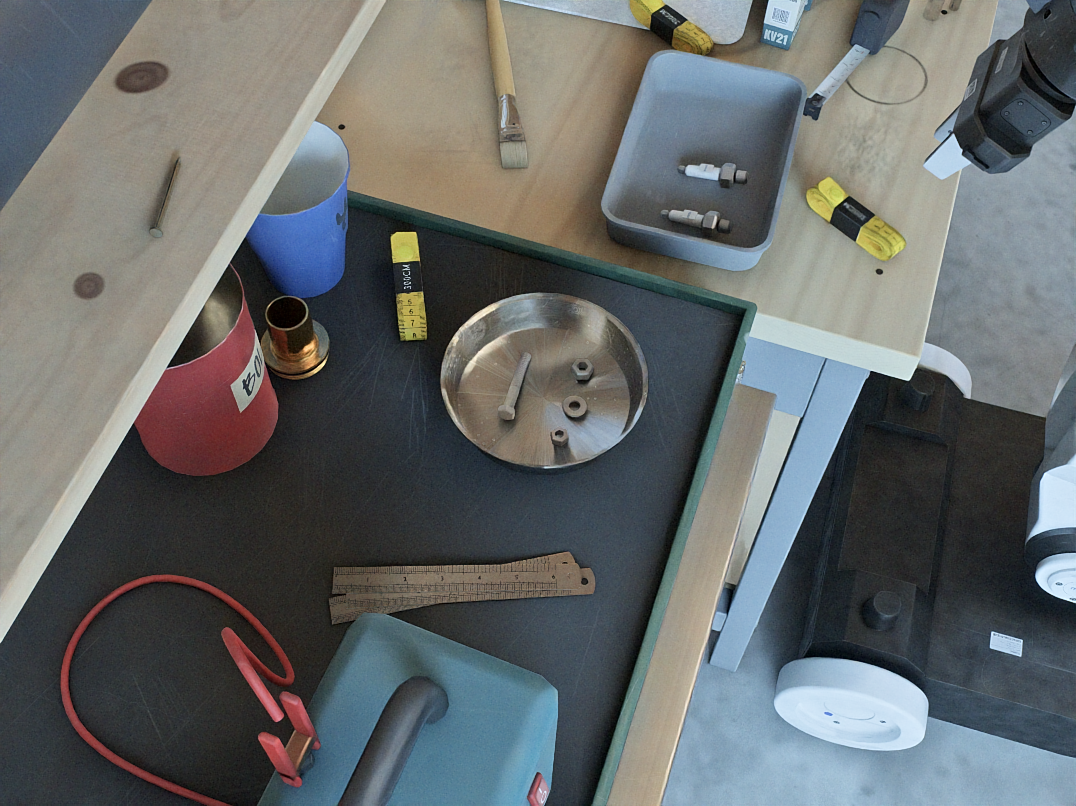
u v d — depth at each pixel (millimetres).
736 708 1779
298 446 906
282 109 643
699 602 880
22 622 832
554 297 930
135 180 617
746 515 1718
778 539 1436
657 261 1088
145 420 837
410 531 871
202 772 782
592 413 910
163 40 669
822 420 1211
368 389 933
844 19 1253
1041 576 1597
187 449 859
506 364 931
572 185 1133
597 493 889
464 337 915
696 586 887
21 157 521
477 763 607
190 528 870
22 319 572
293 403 925
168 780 779
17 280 583
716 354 953
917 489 1753
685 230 1104
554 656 825
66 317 573
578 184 1134
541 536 871
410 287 956
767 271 1084
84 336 567
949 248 2227
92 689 809
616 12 1247
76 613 836
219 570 854
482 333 930
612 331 924
